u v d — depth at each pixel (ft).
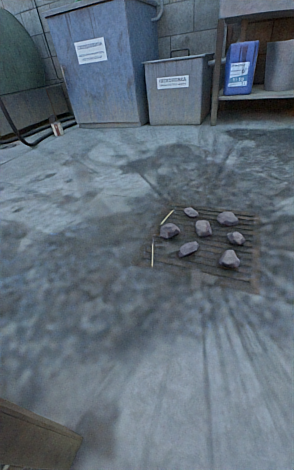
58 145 5.398
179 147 4.278
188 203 2.675
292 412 1.080
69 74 5.648
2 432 0.609
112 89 5.484
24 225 2.706
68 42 5.152
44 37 7.096
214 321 1.494
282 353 1.292
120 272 1.935
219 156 3.720
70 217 2.728
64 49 5.290
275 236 2.067
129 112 5.706
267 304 1.545
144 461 1.005
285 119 5.055
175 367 1.300
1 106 4.452
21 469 0.701
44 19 6.741
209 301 1.618
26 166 4.443
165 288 1.752
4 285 1.961
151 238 2.244
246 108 6.262
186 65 4.735
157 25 5.809
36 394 1.267
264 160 3.411
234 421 1.080
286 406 1.101
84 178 3.616
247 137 4.332
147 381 1.259
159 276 1.853
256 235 2.109
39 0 6.430
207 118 5.867
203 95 5.164
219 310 1.553
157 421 1.114
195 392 1.193
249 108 6.234
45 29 6.924
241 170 3.219
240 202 2.575
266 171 3.113
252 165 3.315
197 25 5.503
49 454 0.838
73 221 2.650
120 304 1.681
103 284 1.849
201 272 1.854
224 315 1.520
